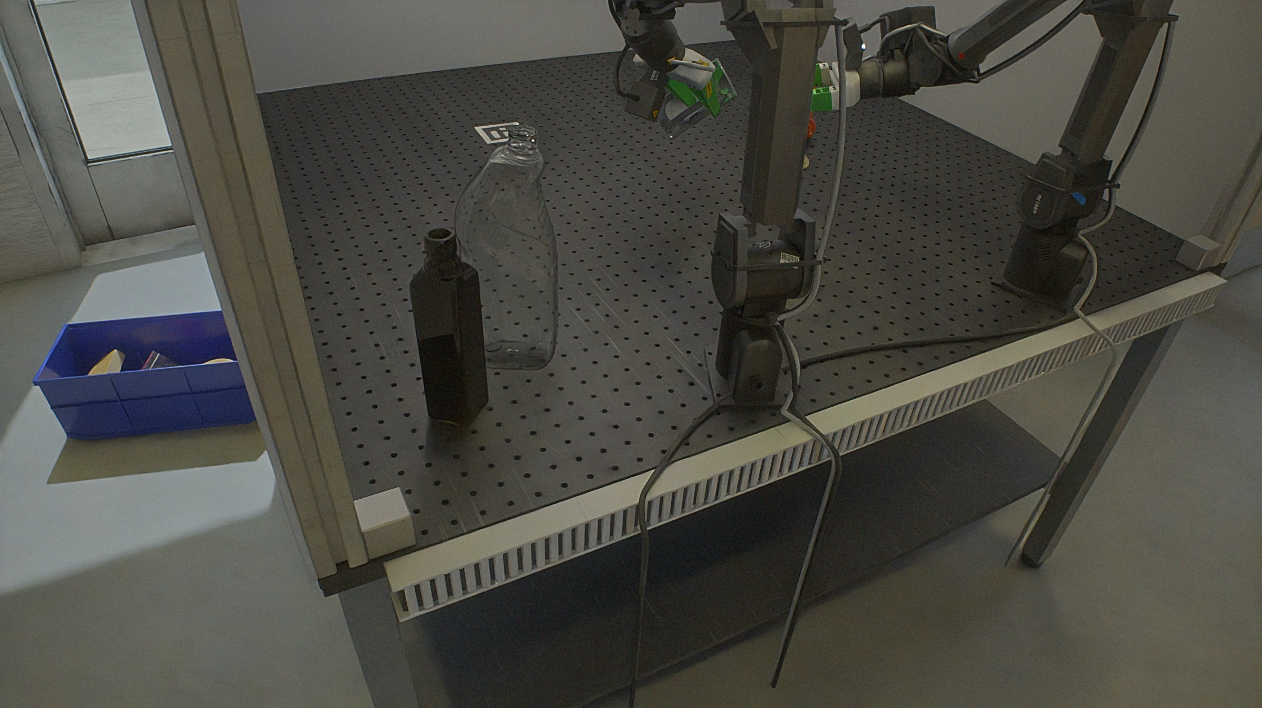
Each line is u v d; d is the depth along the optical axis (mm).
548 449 736
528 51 1660
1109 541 1595
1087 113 869
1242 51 1023
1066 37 1247
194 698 1231
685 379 830
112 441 1678
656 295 957
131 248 2315
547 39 1664
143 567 1425
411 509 669
